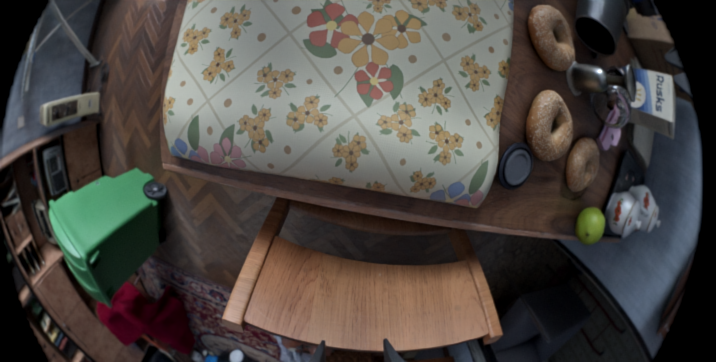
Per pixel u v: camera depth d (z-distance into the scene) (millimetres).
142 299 1073
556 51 133
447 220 238
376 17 158
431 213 234
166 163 216
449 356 961
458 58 169
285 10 154
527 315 874
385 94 182
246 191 1052
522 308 918
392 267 321
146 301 1041
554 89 172
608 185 217
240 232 1150
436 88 181
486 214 235
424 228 403
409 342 217
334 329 222
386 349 128
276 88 178
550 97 157
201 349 2055
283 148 186
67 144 536
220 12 149
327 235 1139
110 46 647
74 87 565
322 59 173
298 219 1106
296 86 179
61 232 295
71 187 616
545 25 123
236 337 1689
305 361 1759
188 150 190
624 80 72
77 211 438
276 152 189
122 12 555
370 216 422
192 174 220
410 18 157
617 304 210
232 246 1194
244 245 1186
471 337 211
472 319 233
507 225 241
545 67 163
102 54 653
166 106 170
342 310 247
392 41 166
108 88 775
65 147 518
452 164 187
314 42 167
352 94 181
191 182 1038
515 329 920
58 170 472
